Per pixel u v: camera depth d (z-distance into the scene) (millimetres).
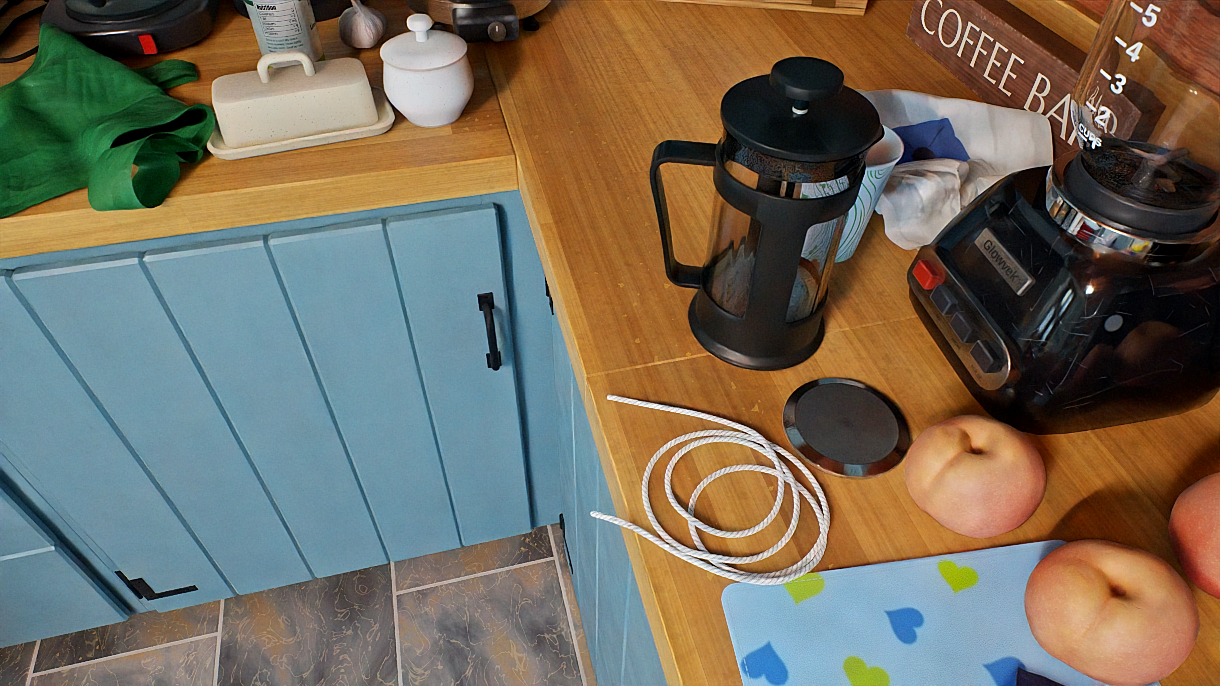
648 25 1035
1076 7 857
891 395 595
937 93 922
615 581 809
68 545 1138
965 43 922
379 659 1356
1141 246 497
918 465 489
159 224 767
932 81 942
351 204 805
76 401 927
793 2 1054
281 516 1187
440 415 1111
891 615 470
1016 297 542
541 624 1405
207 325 897
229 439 1037
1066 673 448
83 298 831
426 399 1083
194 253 828
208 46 972
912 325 649
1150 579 405
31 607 1185
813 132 491
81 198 750
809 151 476
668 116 875
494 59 961
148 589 1225
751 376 606
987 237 565
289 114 796
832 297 671
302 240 849
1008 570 492
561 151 821
